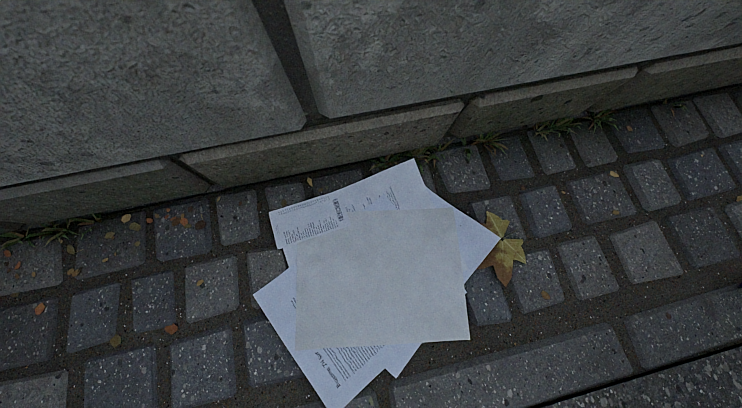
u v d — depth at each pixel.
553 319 0.424
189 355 0.390
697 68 0.429
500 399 0.385
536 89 0.388
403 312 0.413
